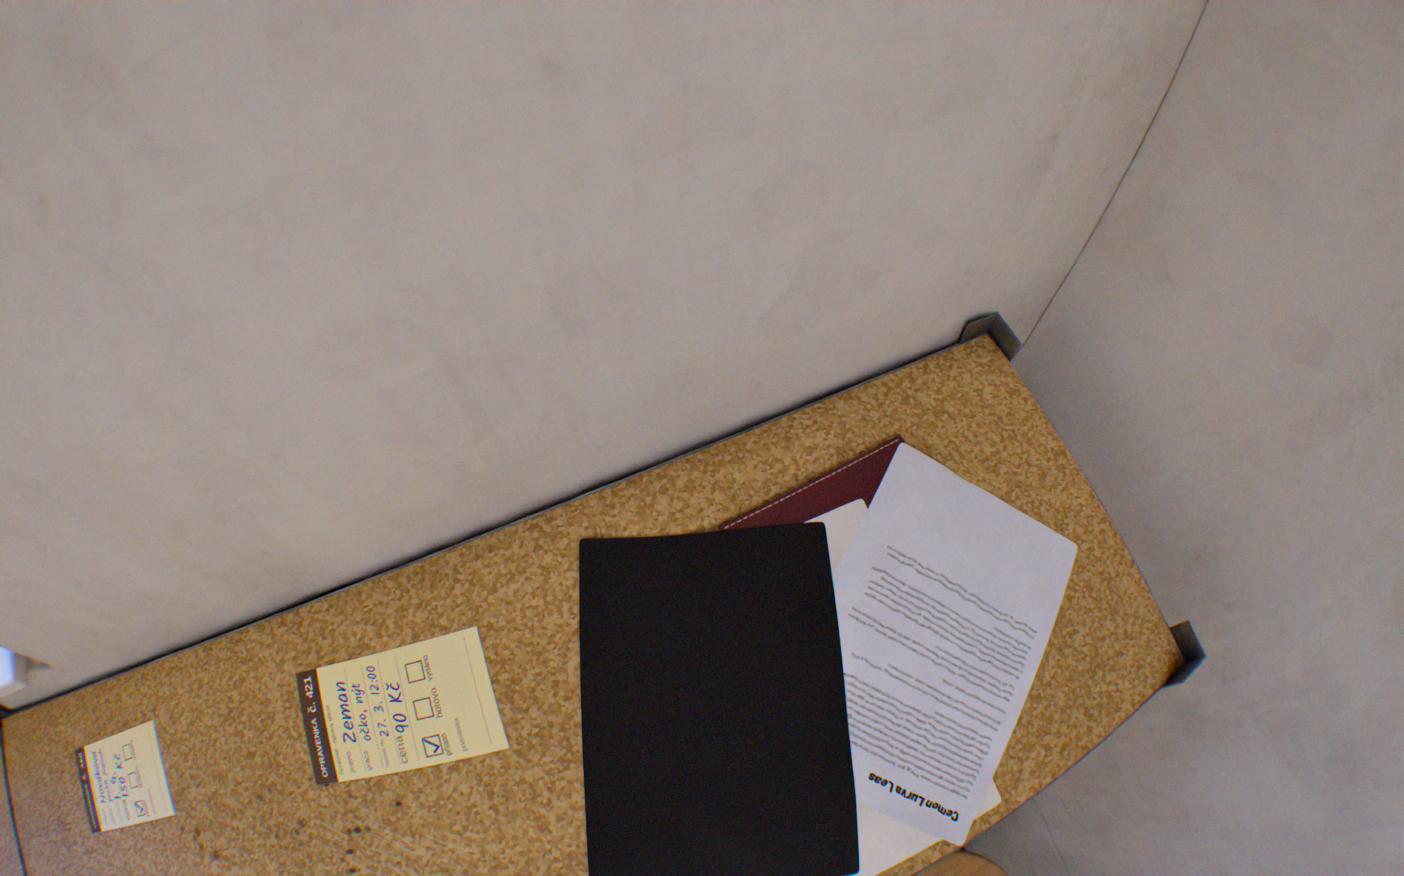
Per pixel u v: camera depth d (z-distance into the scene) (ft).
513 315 0.780
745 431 1.306
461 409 0.891
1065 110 0.843
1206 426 1.108
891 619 1.089
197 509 0.756
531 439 1.043
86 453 0.538
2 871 0.516
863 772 0.959
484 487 1.106
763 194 0.784
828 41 0.600
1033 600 1.107
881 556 1.146
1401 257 0.480
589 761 0.985
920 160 0.839
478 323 0.762
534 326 0.816
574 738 1.007
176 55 0.298
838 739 0.992
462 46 0.449
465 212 0.611
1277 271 0.789
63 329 0.401
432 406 0.853
